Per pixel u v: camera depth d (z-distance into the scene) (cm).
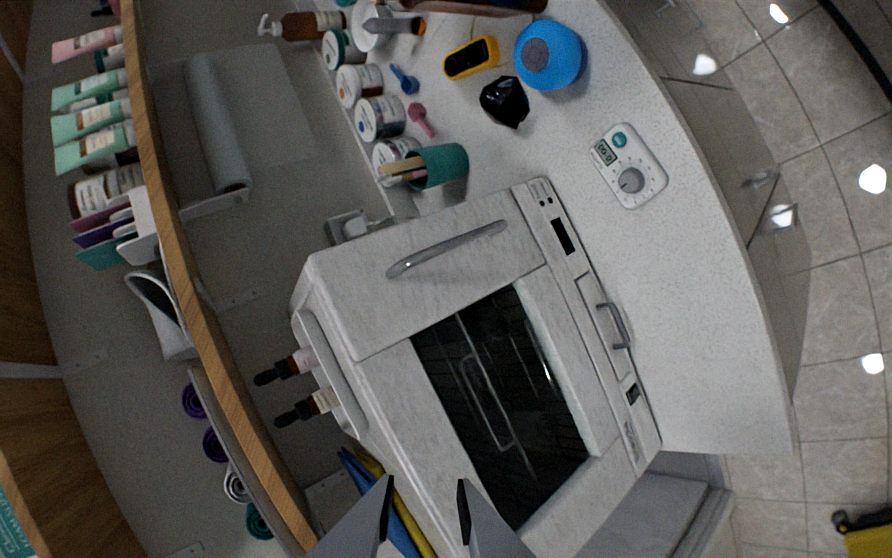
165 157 55.7
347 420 41.5
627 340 41.8
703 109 44.5
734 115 57.1
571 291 43.1
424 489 29.0
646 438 42.9
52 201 46.7
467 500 11.4
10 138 40.1
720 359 35.1
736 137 51.3
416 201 78.1
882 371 59.5
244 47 72.1
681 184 33.6
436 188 70.5
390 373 30.8
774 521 95.7
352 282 31.6
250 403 48.0
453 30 51.1
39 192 45.6
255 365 57.3
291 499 35.2
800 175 71.6
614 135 35.7
